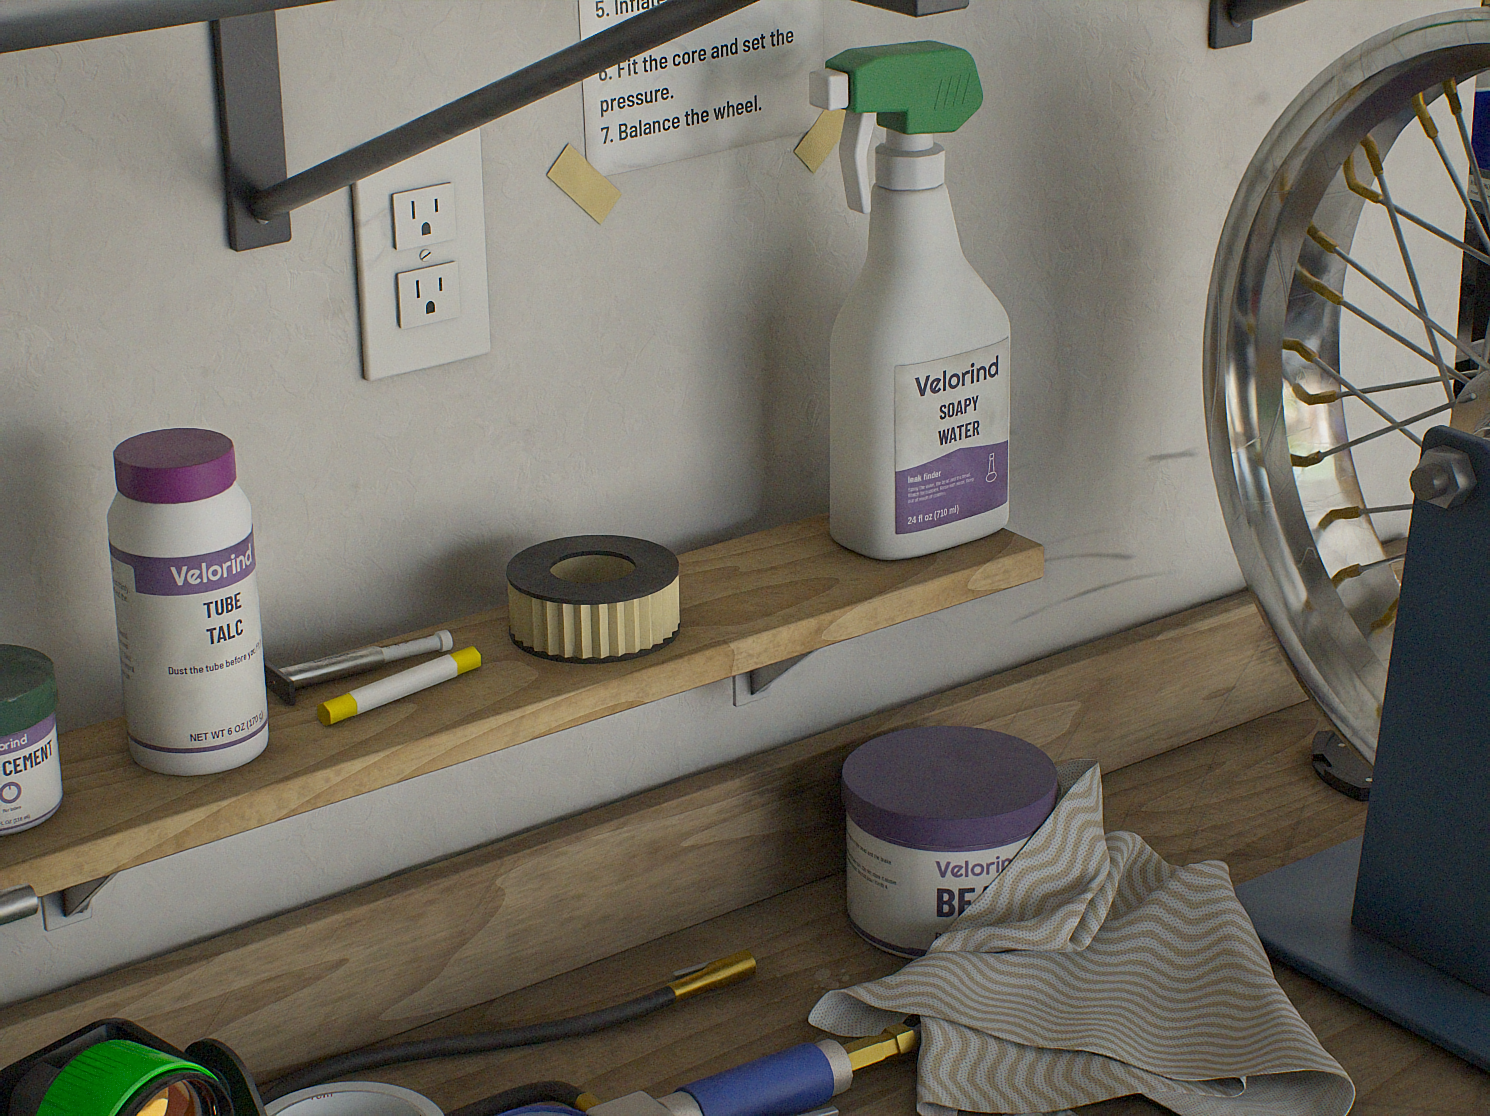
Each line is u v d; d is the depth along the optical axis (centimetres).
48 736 137.3
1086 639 189.9
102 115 141.7
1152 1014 163.7
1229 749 193.8
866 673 179.8
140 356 146.3
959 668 184.2
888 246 159.9
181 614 139.1
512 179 155.7
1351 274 194.4
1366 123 165.2
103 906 153.9
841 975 169.1
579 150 157.6
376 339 153.1
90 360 144.8
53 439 144.9
